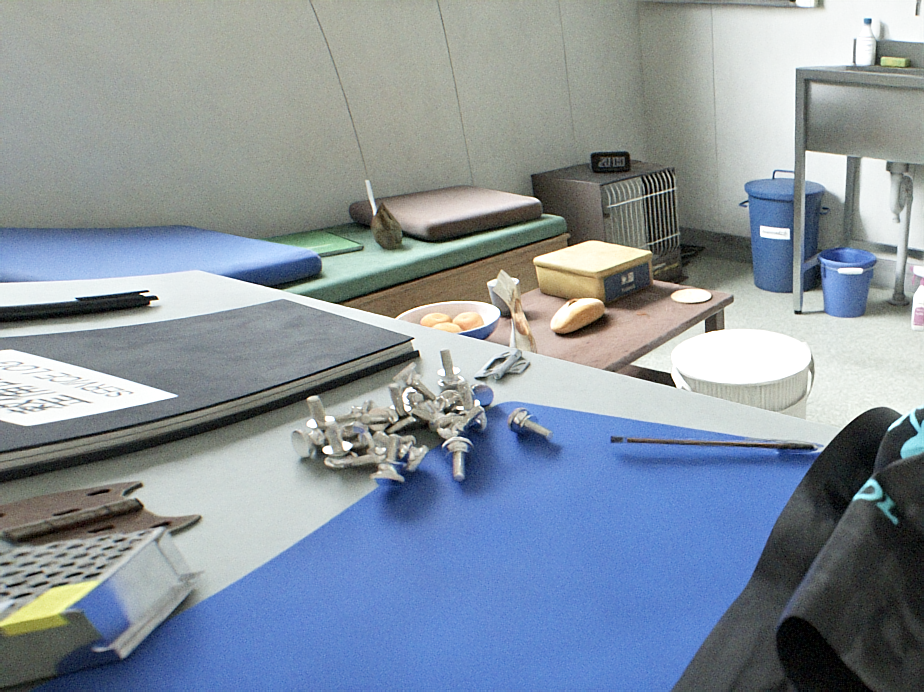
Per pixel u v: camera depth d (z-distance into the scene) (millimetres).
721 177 3327
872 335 2730
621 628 375
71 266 1506
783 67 3008
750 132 3182
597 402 596
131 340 616
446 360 599
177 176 1886
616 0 3025
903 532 359
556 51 2804
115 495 460
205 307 736
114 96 1807
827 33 2883
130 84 1821
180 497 463
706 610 389
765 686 336
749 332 1795
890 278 3203
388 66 2244
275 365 590
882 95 2430
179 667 347
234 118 1952
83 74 1778
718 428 566
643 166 2954
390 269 1855
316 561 410
